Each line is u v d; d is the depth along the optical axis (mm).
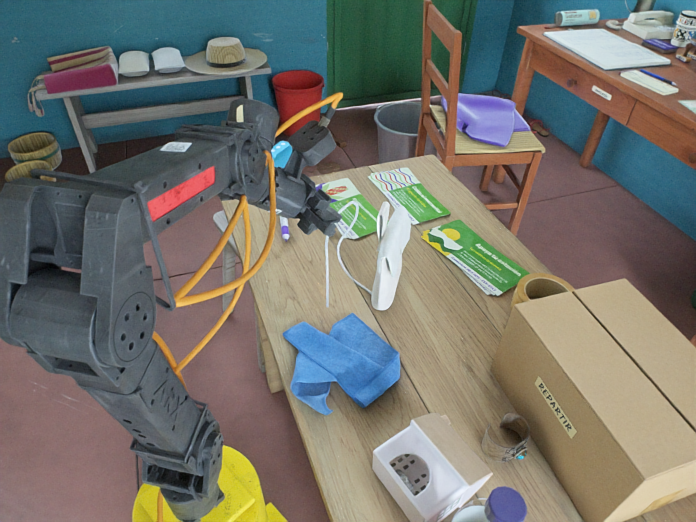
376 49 2944
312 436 688
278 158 1416
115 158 2630
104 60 2358
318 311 862
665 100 1527
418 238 1018
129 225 308
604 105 1765
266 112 582
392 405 727
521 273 942
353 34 2841
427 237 1016
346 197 1117
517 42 3067
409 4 2833
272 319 846
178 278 1959
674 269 2064
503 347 723
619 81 1636
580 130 2732
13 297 327
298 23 2677
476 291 908
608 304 676
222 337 1743
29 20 2258
